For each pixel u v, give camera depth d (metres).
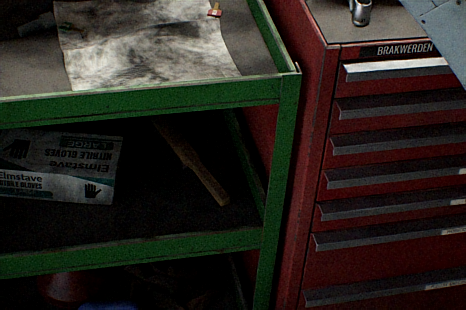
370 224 1.905
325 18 1.667
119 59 1.747
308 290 1.985
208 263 2.347
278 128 1.746
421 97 1.713
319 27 1.646
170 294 2.215
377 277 2.012
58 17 1.836
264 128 2.012
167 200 1.997
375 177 1.787
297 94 1.708
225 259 2.329
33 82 1.688
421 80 1.704
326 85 1.661
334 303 1.987
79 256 1.834
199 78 1.729
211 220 1.965
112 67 1.732
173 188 2.024
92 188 1.945
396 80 1.690
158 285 2.251
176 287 2.218
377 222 1.906
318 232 1.887
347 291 1.990
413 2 0.909
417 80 1.702
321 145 1.744
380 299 2.060
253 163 2.034
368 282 2.012
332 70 1.644
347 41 1.622
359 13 1.646
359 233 1.894
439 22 0.908
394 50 1.647
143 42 1.776
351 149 1.729
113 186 1.940
